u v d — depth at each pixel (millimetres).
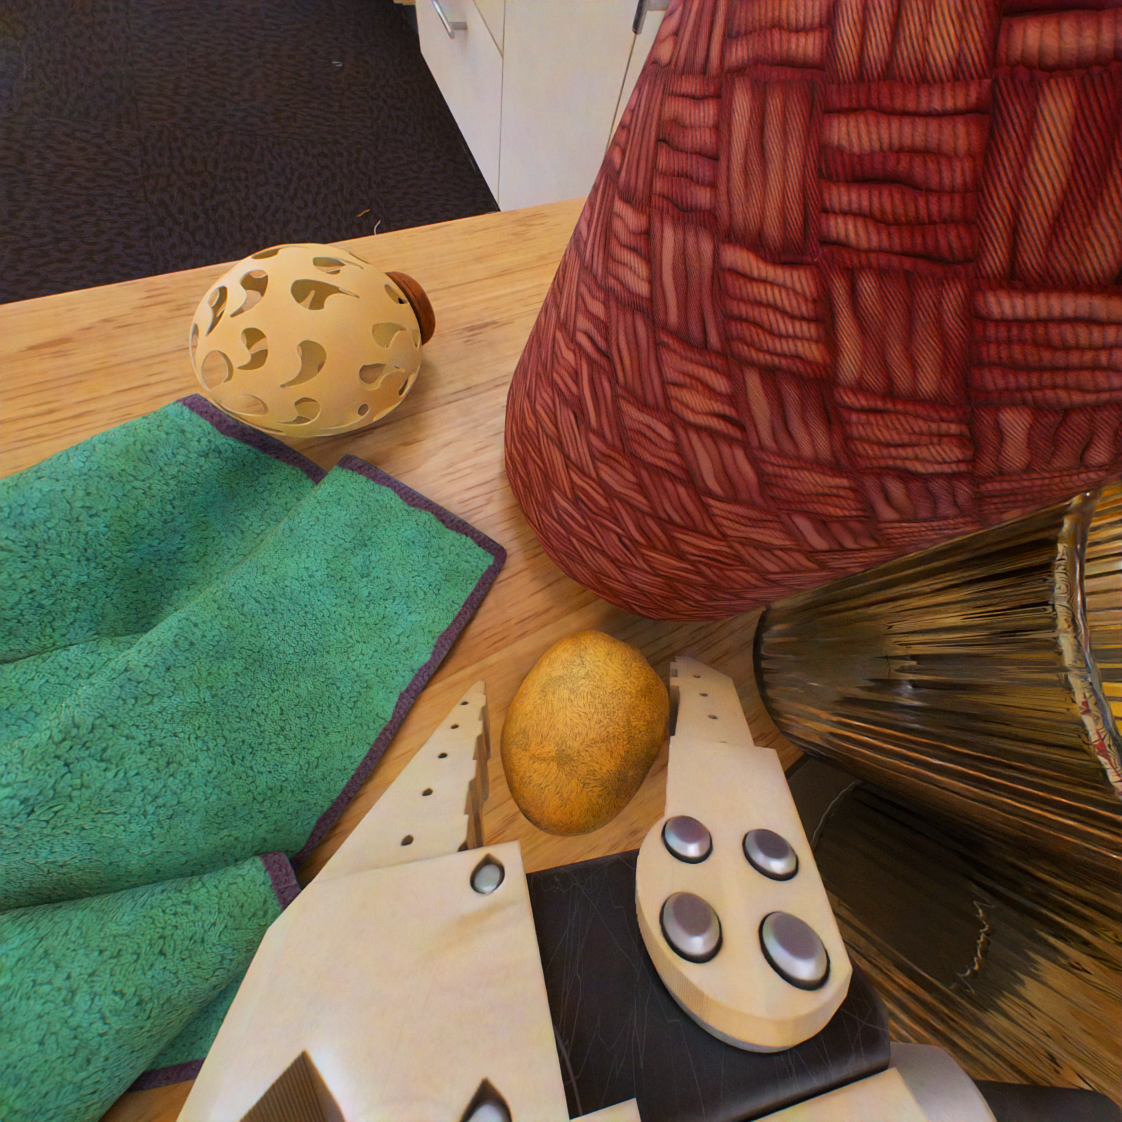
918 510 50
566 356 71
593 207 61
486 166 946
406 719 120
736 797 57
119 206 863
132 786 80
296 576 108
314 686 107
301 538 111
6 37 865
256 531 115
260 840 96
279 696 101
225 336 88
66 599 91
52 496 85
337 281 94
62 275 817
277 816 97
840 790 145
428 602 119
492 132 860
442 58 916
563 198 740
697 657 145
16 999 67
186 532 103
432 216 1032
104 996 72
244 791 93
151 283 123
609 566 97
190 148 918
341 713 108
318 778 103
